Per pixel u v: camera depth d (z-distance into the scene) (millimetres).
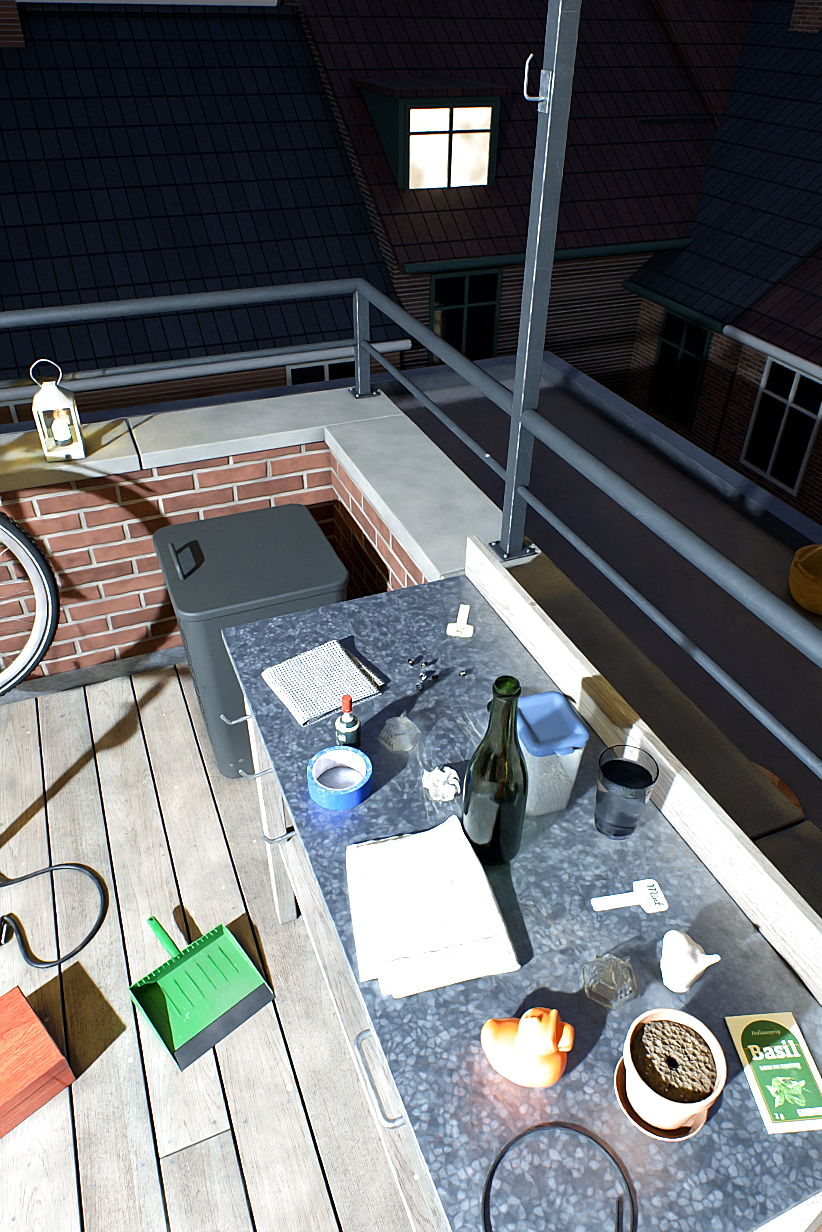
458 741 1326
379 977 996
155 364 2401
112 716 2610
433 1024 962
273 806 1788
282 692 1393
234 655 1486
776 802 1368
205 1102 1713
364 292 2439
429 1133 870
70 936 2005
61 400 2209
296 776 1261
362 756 1248
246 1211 1562
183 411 2575
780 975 1019
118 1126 1674
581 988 1000
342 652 1480
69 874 2144
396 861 1123
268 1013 1864
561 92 1401
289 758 1290
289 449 2536
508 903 1092
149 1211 1559
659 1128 872
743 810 1353
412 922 1050
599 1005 984
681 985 972
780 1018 972
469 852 1113
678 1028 881
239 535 2285
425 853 1134
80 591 2528
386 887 1091
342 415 2574
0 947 1979
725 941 1054
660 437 4121
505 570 1558
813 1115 888
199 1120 1686
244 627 1551
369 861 1122
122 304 2271
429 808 1216
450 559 1934
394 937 1033
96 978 1922
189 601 2036
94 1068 1762
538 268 1567
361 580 2593
